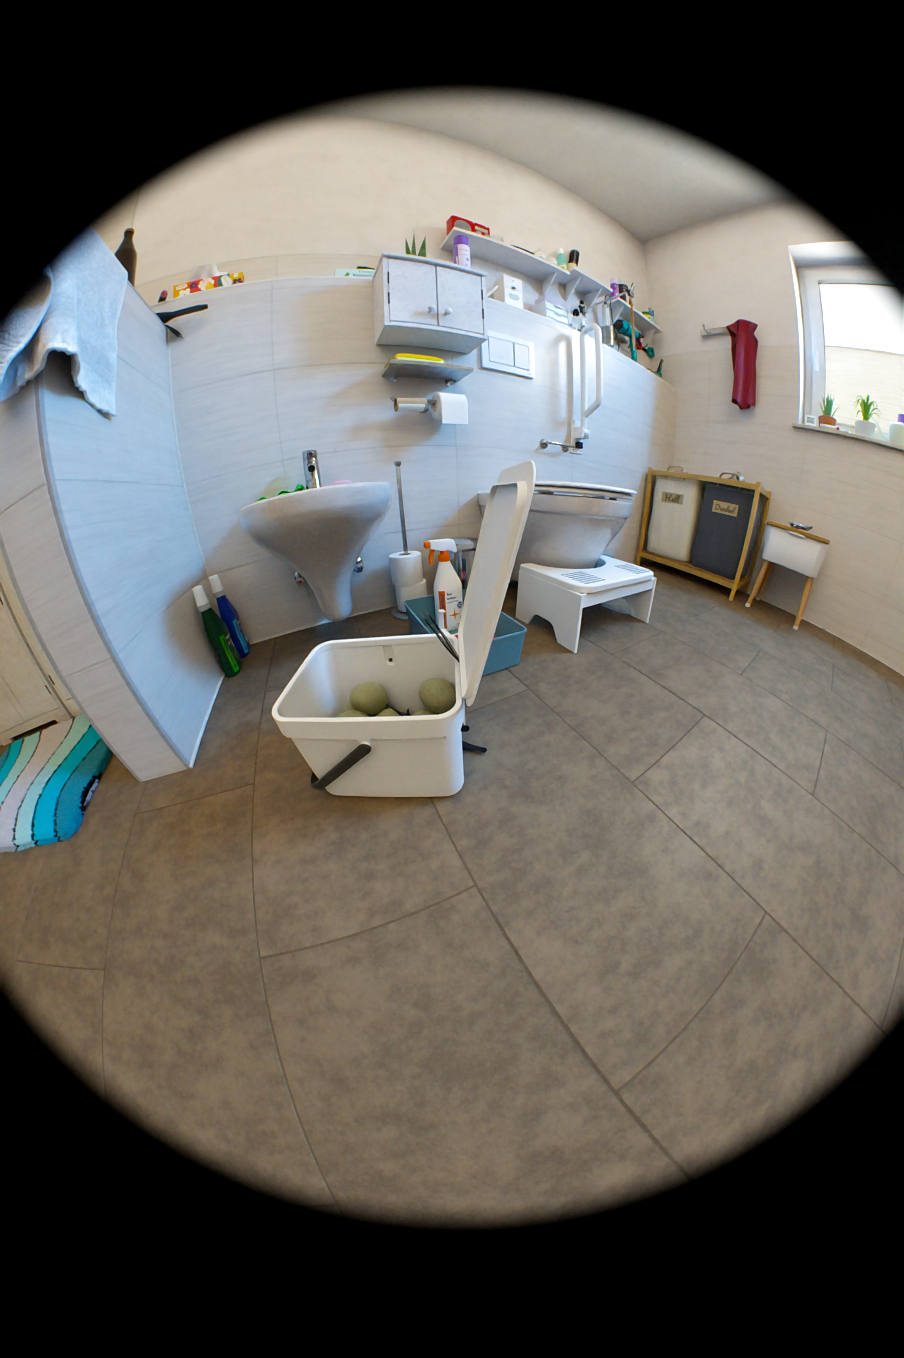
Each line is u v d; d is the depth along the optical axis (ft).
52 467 0.411
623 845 1.081
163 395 1.231
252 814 1.237
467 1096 0.319
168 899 0.732
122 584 1.057
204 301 0.959
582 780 1.421
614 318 2.998
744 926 0.606
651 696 1.948
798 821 0.883
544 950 0.757
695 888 0.825
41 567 0.537
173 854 0.933
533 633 2.851
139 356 0.754
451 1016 0.570
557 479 3.758
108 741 1.051
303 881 0.980
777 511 3.122
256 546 2.536
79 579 0.703
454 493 3.259
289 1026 0.460
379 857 1.114
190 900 0.769
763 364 2.056
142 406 0.997
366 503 1.557
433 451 2.894
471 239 1.585
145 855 0.870
